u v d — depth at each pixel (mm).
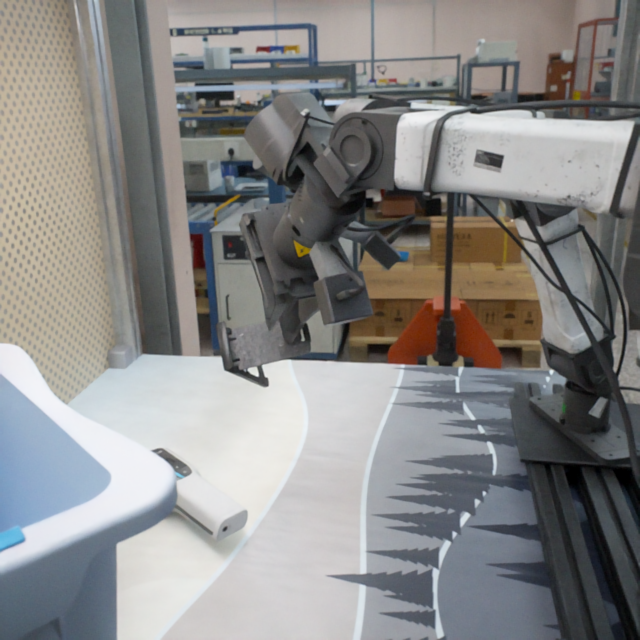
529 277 3958
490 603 783
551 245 903
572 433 1020
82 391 1349
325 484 1015
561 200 493
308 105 624
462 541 885
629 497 966
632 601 726
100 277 1408
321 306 640
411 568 840
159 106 1744
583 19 12592
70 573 362
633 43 1147
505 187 513
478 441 1119
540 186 498
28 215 1166
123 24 1602
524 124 499
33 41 1175
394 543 884
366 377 1367
